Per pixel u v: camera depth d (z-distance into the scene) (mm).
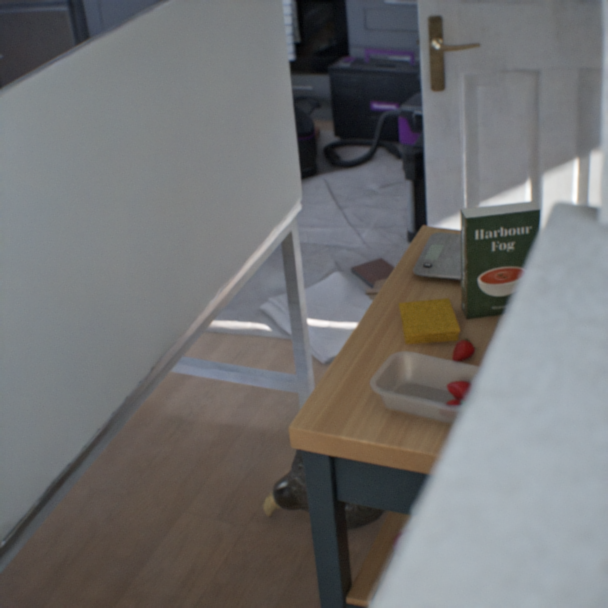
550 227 595
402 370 1578
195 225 1950
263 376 2766
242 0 1996
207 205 1986
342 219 4015
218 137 1988
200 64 1874
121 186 1679
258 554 2470
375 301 1767
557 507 389
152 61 1710
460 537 380
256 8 2062
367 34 4640
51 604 2365
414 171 3641
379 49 4539
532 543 373
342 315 3361
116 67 1608
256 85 2118
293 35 4722
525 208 1596
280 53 2210
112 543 2544
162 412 3027
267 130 2203
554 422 435
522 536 377
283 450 2820
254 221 2206
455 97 2813
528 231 1608
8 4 5228
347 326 3299
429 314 1673
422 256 1857
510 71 2766
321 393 1545
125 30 1614
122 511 2650
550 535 376
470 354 1572
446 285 1793
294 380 2736
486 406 450
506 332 501
